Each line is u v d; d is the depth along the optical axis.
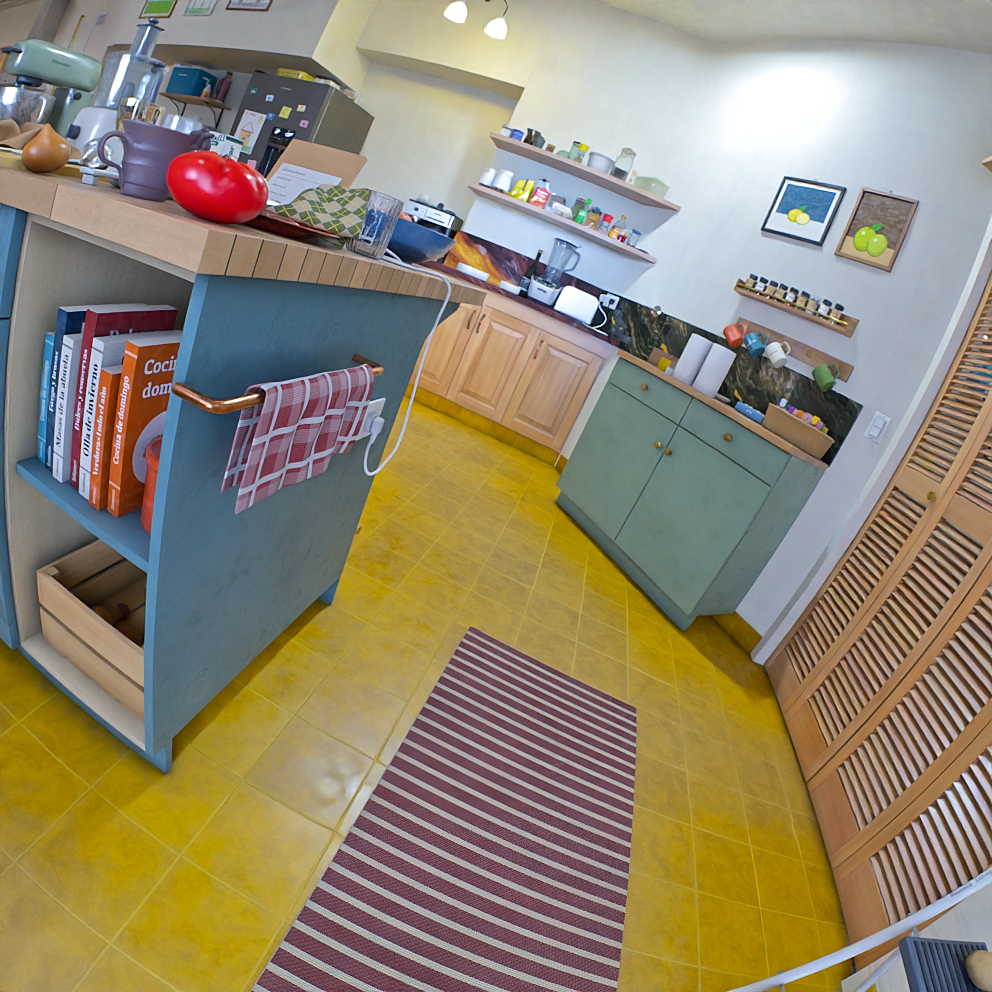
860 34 1.673
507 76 2.903
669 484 2.204
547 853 0.961
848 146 1.876
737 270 2.425
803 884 1.052
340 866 0.782
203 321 0.458
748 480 1.890
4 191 0.413
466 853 0.900
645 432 2.348
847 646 1.595
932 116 1.494
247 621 0.897
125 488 0.618
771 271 2.259
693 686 1.759
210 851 0.704
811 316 2.006
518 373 3.298
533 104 2.938
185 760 0.831
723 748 1.493
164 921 0.563
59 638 0.744
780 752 1.571
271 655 1.161
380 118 3.427
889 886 0.894
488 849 0.925
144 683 0.649
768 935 0.886
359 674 1.231
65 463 0.618
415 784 1.006
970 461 1.305
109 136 0.414
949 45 1.312
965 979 0.373
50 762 0.678
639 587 2.325
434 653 1.413
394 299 0.870
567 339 3.164
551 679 1.501
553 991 0.683
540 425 3.378
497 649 1.530
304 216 0.672
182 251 0.388
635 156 2.920
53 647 0.761
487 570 1.929
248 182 0.431
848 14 1.581
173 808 0.738
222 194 0.419
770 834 1.200
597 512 2.540
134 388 0.558
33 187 0.402
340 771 0.968
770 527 1.975
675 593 2.105
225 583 0.754
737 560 1.984
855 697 1.439
